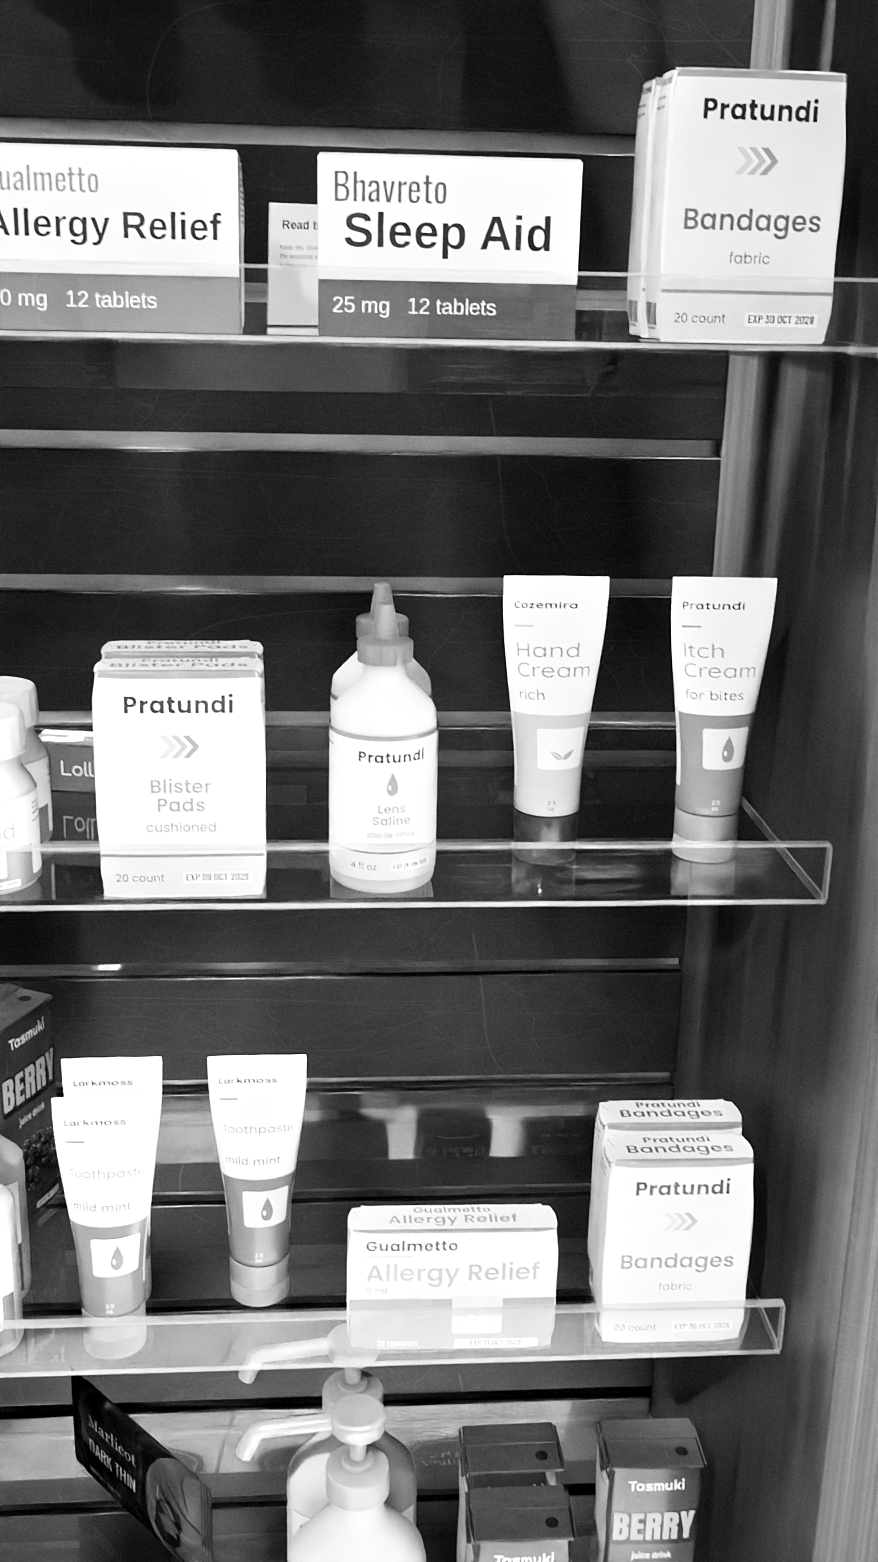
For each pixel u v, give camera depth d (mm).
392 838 661
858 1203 652
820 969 693
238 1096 745
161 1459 893
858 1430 687
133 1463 915
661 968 954
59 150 573
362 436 853
